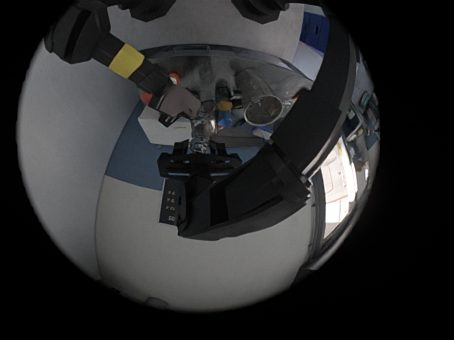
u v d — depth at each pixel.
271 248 0.333
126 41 0.336
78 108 0.415
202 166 0.178
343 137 0.735
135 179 0.667
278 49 0.323
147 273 0.233
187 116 0.263
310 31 0.308
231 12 0.240
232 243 0.415
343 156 0.673
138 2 0.144
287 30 0.228
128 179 0.662
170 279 0.226
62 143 0.299
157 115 0.564
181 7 0.235
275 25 0.233
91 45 0.063
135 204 0.561
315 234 0.229
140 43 0.359
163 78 0.165
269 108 0.393
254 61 0.376
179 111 0.225
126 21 0.248
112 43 0.081
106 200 0.542
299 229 0.355
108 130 0.736
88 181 0.478
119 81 0.786
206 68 0.437
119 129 0.881
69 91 0.314
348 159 0.538
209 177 0.153
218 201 0.078
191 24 0.303
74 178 0.358
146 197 0.598
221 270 0.287
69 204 0.243
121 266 0.212
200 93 0.552
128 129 0.934
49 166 0.175
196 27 0.313
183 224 0.081
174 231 0.476
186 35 0.345
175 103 0.209
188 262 0.340
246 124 0.713
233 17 0.258
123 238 0.391
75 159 0.395
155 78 0.156
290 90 0.445
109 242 0.334
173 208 0.560
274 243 0.353
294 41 0.256
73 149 0.386
